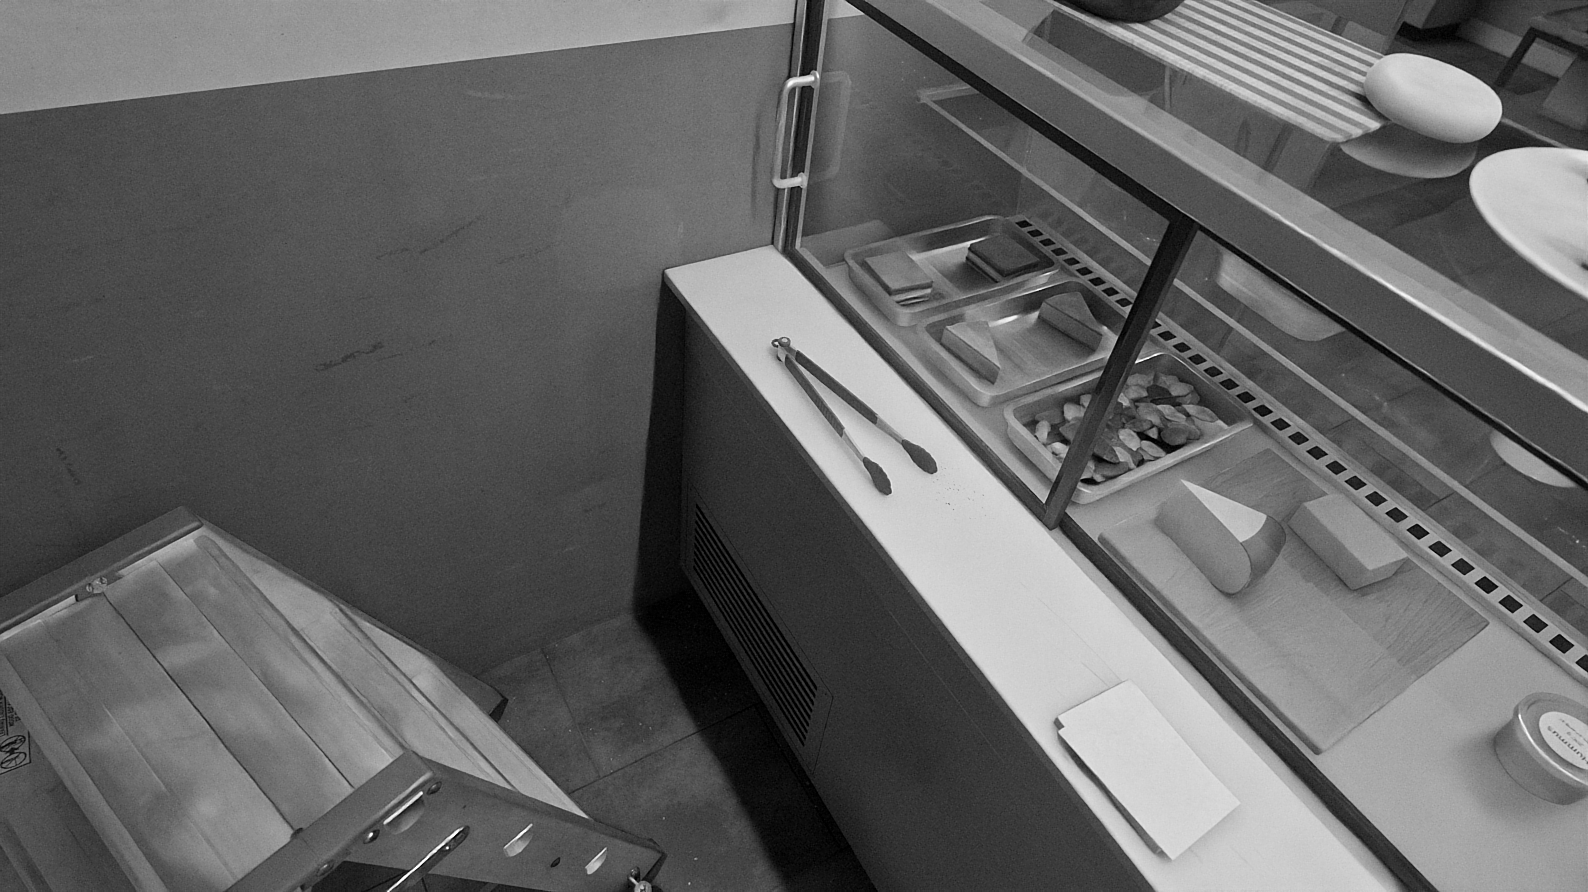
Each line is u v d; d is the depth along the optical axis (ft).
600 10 3.294
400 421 4.021
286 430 3.756
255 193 3.096
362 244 3.406
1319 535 3.512
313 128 3.057
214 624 2.864
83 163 2.787
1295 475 3.857
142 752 2.566
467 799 2.794
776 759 5.343
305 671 2.784
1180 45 2.823
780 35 3.740
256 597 2.947
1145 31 2.879
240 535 3.978
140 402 3.364
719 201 4.136
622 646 5.765
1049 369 4.261
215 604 2.914
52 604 2.810
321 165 3.147
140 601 2.893
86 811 2.462
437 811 2.691
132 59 2.681
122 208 2.920
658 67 3.555
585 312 4.155
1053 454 3.852
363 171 3.234
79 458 3.383
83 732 2.584
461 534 4.678
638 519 5.355
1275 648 3.205
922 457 3.439
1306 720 3.010
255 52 2.829
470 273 3.720
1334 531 3.461
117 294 3.080
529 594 5.287
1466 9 15.914
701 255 4.289
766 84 3.859
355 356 3.697
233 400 3.548
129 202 2.919
